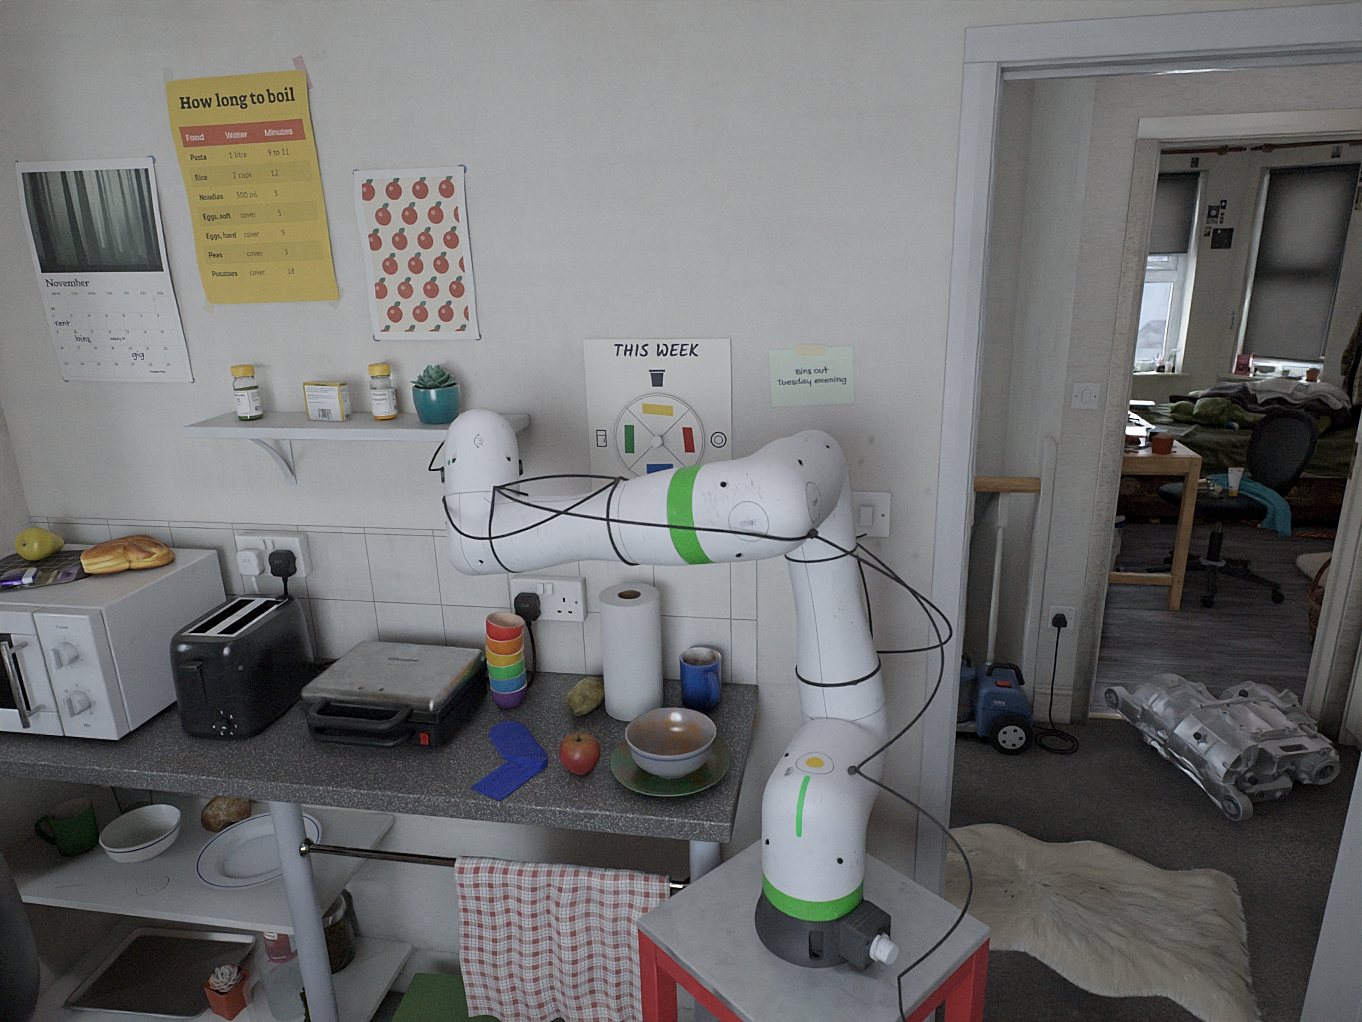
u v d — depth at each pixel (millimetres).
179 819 1899
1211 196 6247
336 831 1950
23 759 1552
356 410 1722
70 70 1619
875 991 1093
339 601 1850
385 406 1620
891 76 1391
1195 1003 2057
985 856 2504
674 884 1450
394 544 1787
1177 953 2162
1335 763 2745
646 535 1066
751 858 1332
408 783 1453
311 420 1650
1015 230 3704
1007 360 3863
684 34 1424
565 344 1610
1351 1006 1631
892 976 1115
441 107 1524
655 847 1906
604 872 1473
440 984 1921
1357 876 1627
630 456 1642
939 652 1645
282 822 1534
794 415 1576
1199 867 2512
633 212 1520
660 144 1480
